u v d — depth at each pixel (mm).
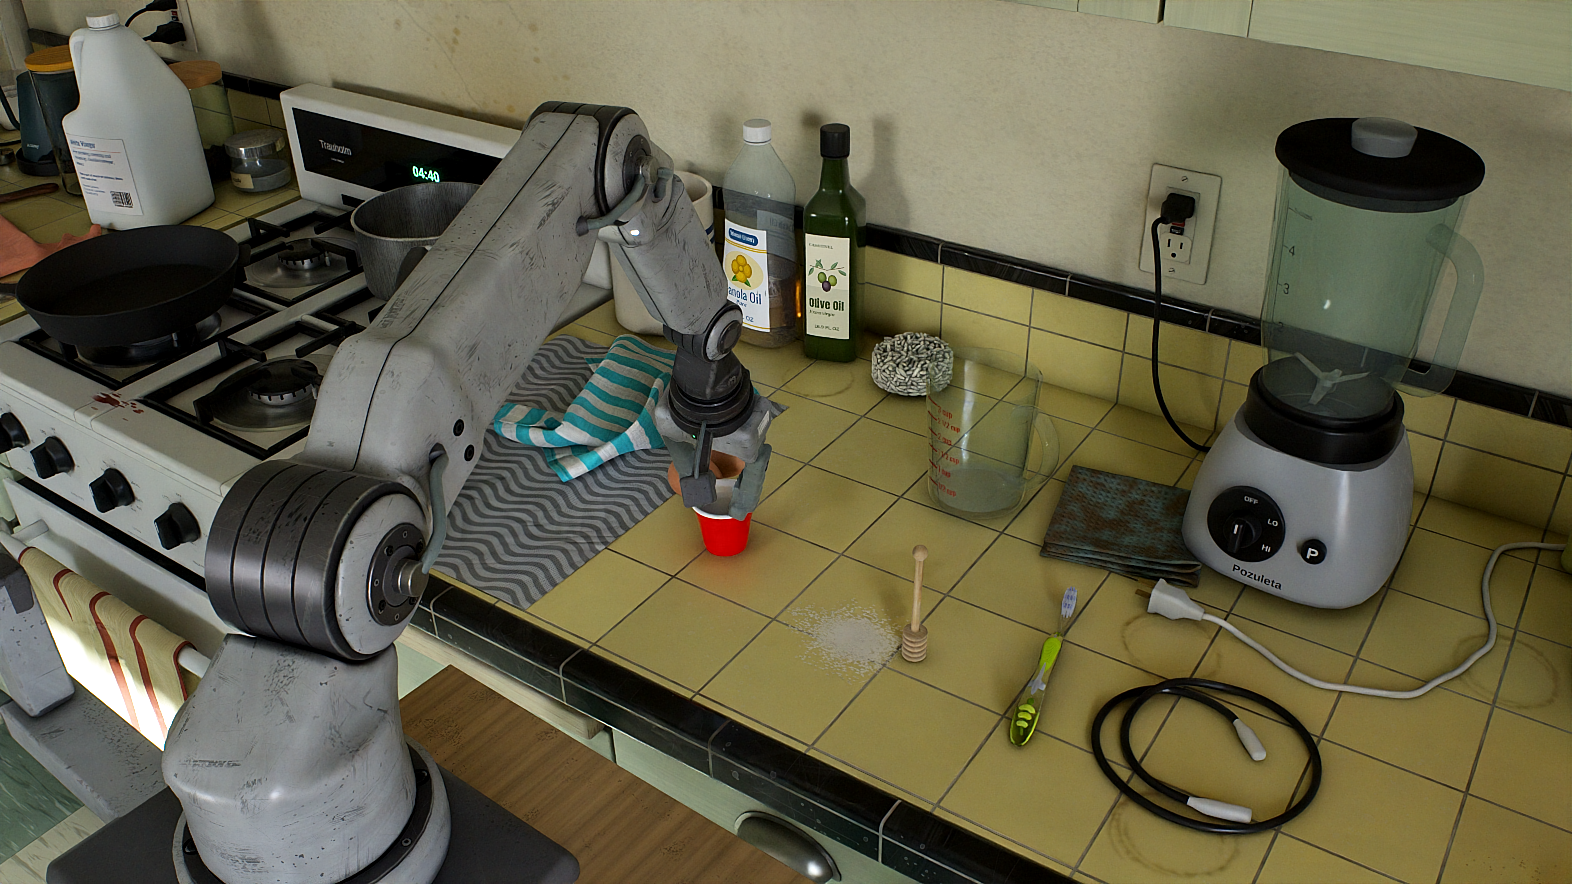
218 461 1350
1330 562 1088
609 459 1325
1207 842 916
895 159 1453
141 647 1493
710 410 1037
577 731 1136
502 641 1115
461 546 1222
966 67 1353
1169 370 1367
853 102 1450
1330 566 1089
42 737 682
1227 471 1125
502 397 673
